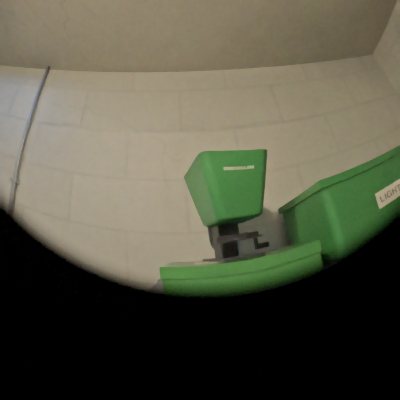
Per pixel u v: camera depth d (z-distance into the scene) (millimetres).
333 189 375
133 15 931
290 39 1086
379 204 315
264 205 634
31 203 510
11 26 888
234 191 399
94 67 1071
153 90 1032
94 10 899
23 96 897
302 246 278
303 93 1041
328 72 1146
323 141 830
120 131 851
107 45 1003
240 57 1116
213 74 1127
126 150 788
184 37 1017
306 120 921
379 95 999
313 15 1020
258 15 990
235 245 369
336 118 917
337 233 289
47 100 910
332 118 919
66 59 1029
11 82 945
